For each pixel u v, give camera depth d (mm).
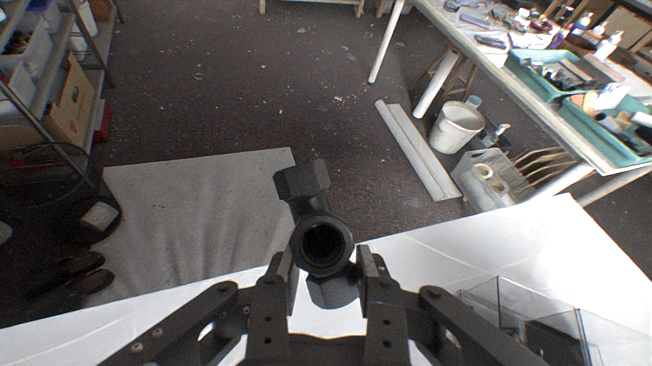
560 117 988
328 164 1637
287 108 1872
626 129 1011
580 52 1221
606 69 1109
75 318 358
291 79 2075
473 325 89
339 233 129
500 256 523
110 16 1926
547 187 1070
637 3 1980
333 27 2696
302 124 1803
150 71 1860
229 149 1578
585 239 583
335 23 2756
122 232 1202
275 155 1606
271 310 89
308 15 2760
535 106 1024
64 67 1343
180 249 1200
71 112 1209
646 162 903
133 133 1530
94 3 1779
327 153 1688
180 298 391
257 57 2172
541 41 1401
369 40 2663
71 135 1179
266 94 1922
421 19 3190
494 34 1350
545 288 498
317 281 150
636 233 1730
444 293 107
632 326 484
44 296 957
